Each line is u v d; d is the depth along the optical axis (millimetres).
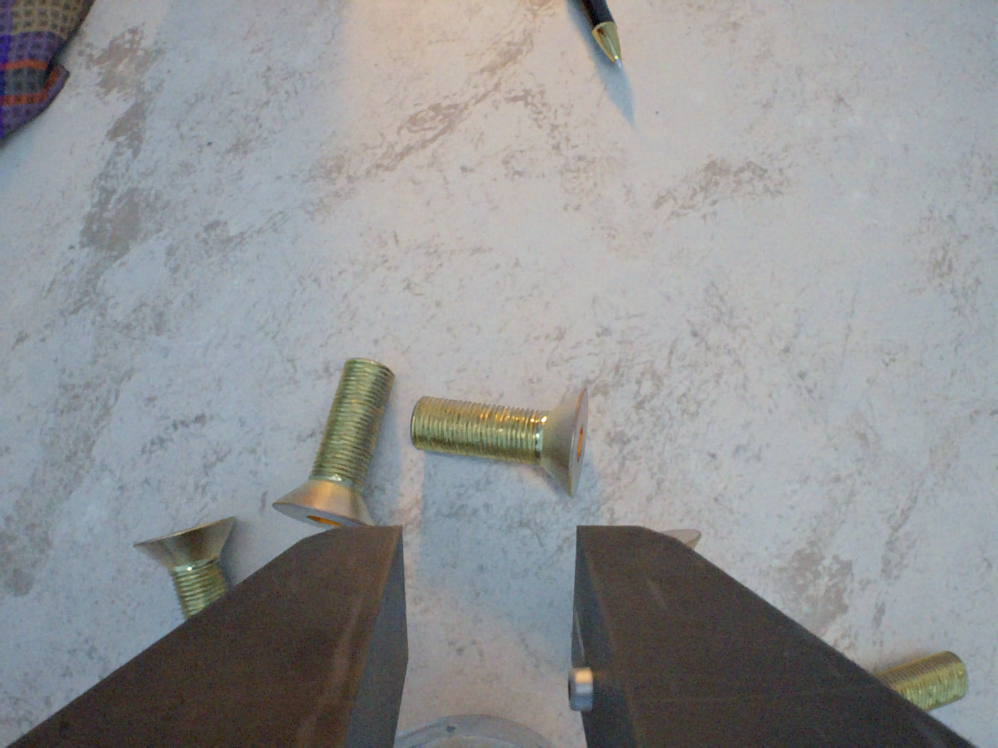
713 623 85
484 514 212
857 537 207
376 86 250
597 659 89
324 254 234
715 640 81
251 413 221
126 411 222
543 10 257
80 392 224
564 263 231
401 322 227
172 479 217
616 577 97
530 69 250
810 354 222
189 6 263
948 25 255
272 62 254
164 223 239
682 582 95
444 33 255
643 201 236
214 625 83
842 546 207
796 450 214
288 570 98
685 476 213
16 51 235
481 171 240
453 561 209
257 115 248
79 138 249
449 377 223
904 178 237
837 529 208
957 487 210
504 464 216
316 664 76
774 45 251
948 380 218
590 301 228
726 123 243
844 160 239
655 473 214
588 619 98
